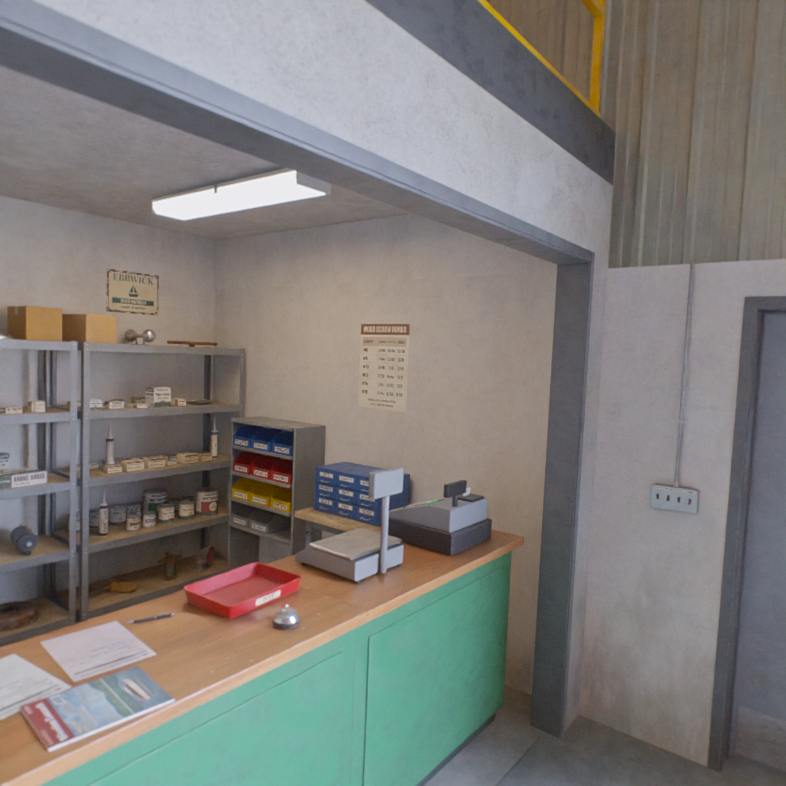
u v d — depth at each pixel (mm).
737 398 2669
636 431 2944
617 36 2976
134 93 1120
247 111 1245
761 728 2787
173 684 1561
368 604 2109
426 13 1703
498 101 2051
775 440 2724
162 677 1591
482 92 1967
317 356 4264
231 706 1681
